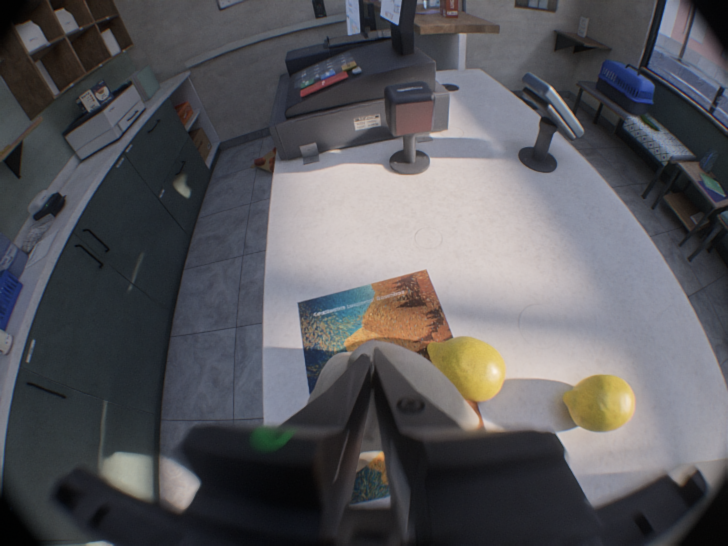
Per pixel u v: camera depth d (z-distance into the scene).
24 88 0.683
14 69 0.580
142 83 1.512
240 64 2.008
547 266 0.415
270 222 0.559
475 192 0.528
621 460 0.233
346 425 0.067
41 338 0.634
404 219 0.512
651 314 0.329
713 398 0.218
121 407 0.934
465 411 0.220
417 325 0.397
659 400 0.256
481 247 0.455
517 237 0.456
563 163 0.550
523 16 1.813
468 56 2.181
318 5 1.691
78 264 0.877
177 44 1.707
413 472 0.051
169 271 1.545
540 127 0.491
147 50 1.654
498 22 1.887
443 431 0.054
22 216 0.840
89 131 1.111
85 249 0.897
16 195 0.798
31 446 0.451
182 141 1.840
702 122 1.054
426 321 0.399
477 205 0.508
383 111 0.597
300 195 0.591
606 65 1.516
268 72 2.124
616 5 1.302
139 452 0.933
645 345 0.307
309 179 0.618
